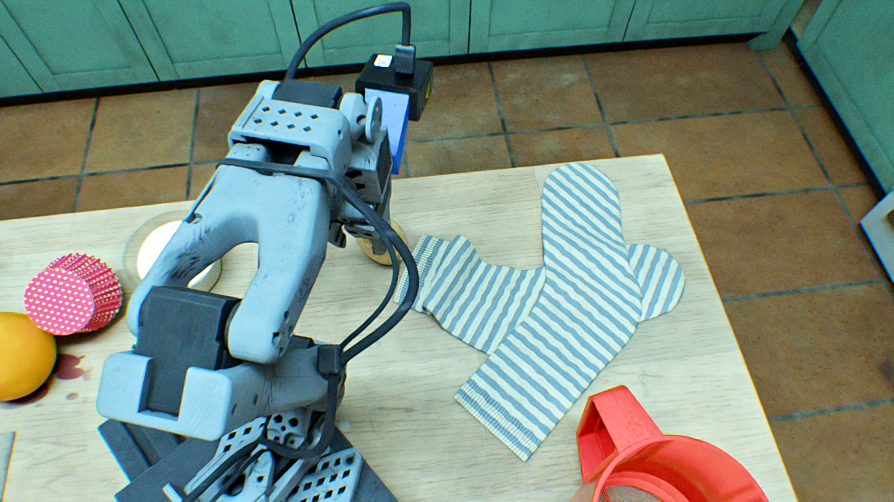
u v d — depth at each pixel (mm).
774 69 1920
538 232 587
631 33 1807
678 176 1695
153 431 446
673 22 1800
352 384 509
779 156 1739
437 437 488
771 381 1399
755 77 1900
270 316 224
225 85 1844
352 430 490
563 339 527
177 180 1662
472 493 467
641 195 612
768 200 1659
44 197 1627
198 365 222
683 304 551
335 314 541
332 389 302
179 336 223
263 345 222
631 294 550
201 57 1679
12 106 1790
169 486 344
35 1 1460
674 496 451
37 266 560
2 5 1446
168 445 442
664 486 452
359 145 328
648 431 374
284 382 269
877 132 1577
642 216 599
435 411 498
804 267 1554
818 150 1754
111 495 461
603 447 445
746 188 1678
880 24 1523
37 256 565
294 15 1618
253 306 226
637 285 555
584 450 443
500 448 484
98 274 497
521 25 1738
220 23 1594
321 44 1690
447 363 519
